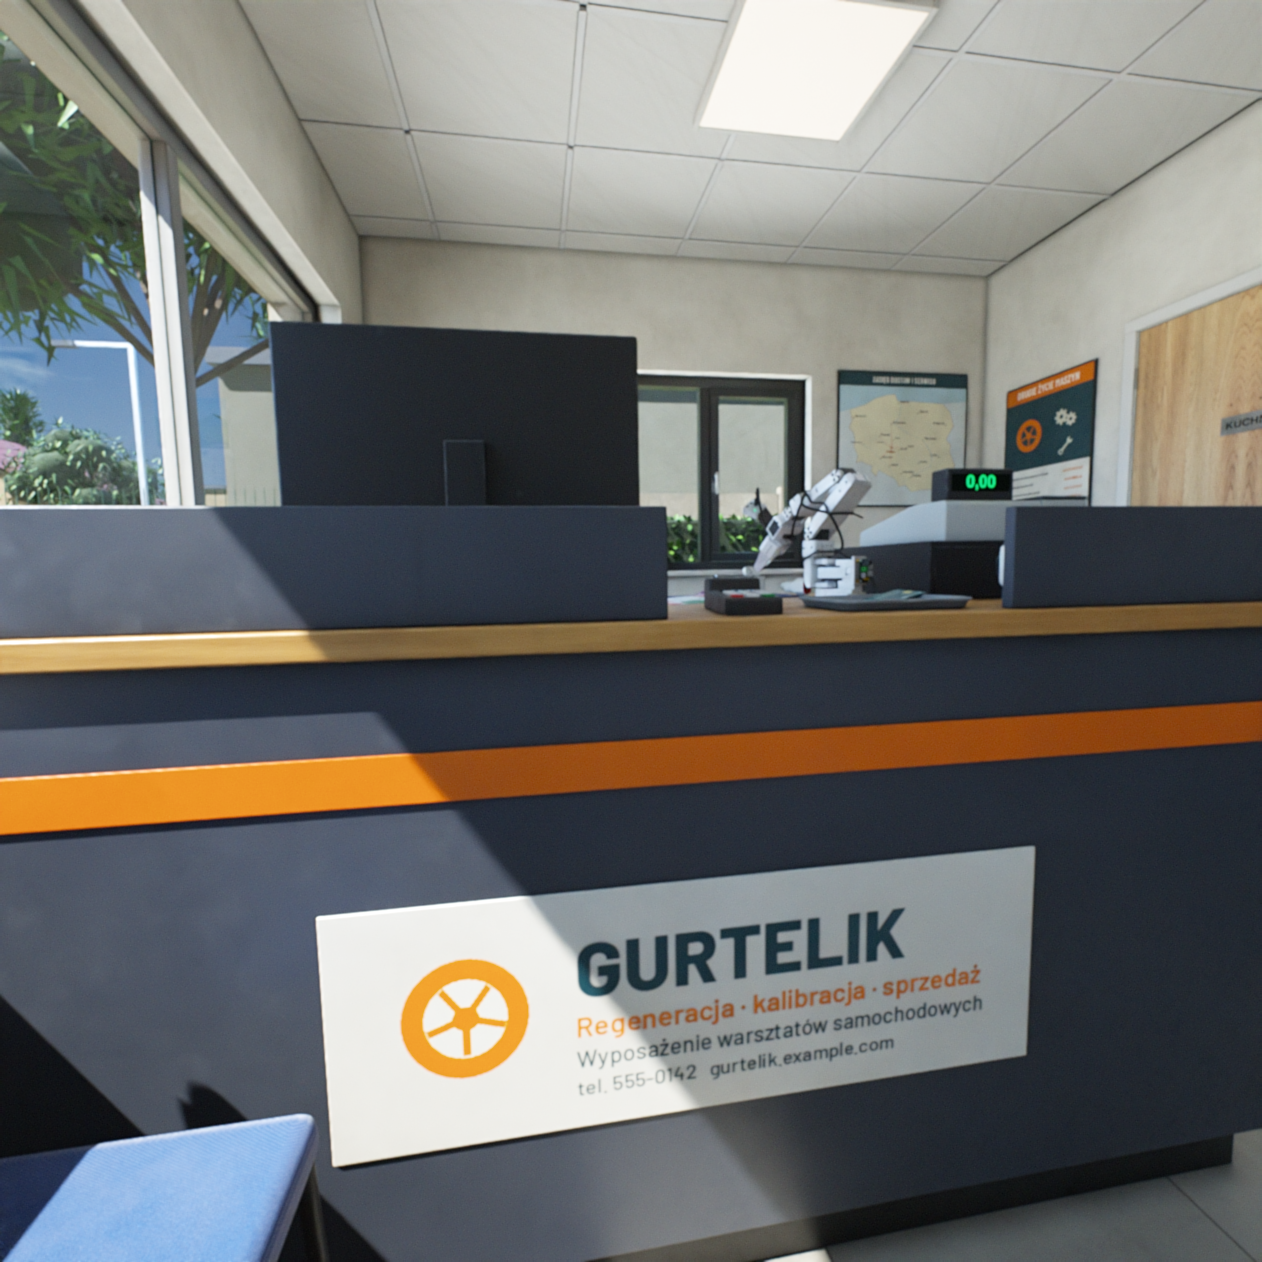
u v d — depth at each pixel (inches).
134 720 26.93
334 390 35.88
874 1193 35.33
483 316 126.69
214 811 27.64
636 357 38.54
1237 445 94.43
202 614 27.00
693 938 31.93
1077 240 120.38
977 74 84.55
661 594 30.25
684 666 30.76
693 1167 33.30
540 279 127.86
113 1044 27.96
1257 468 91.93
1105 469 116.10
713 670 31.02
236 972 28.56
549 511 29.03
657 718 30.77
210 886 28.04
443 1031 30.21
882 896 33.54
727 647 31.04
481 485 36.73
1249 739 36.63
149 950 27.86
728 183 107.52
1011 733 33.96
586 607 29.71
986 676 33.57
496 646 28.40
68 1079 27.78
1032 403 131.76
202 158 69.48
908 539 48.99
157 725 27.10
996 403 142.52
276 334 35.14
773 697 31.67
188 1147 23.15
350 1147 29.99
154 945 27.88
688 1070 32.57
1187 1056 38.19
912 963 34.22
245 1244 19.77
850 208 115.69
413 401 36.63
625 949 31.40
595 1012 31.43
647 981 31.72
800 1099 34.00
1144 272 107.61
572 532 29.29
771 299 136.04
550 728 29.94
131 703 26.86
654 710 30.71
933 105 90.10
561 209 114.32
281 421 35.57
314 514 27.38
